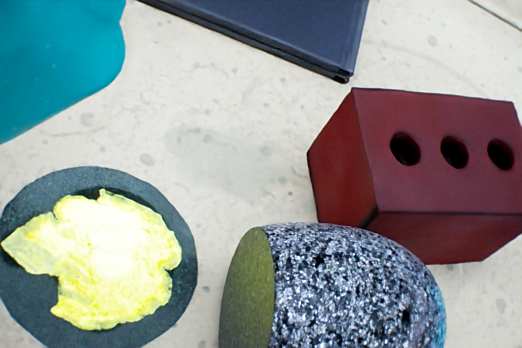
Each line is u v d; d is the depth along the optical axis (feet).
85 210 0.939
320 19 1.175
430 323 0.790
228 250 0.982
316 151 1.046
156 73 1.078
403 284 0.784
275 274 0.755
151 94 1.059
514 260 1.116
